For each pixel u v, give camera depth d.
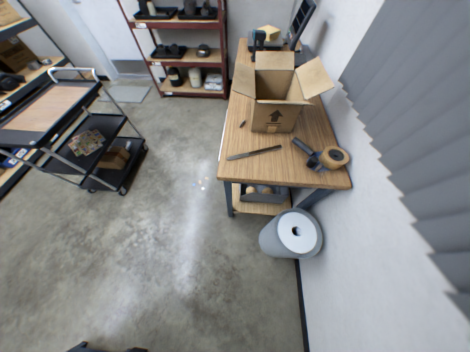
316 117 0.912
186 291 1.201
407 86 0.448
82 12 2.228
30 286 1.238
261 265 1.283
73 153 1.321
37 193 1.679
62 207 1.588
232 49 2.268
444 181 0.351
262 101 0.628
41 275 1.277
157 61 2.082
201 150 1.954
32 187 1.719
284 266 1.276
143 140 1.840
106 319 1.124
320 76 0.681
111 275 1.267
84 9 2.196
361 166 0.654
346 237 0.712
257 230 1.430
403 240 0.469
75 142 1.378
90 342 1.063
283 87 0.901
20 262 1.330
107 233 1.443
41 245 1.399
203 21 1.691
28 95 1.879
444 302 0.369
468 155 0.324
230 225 1.459
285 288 1.199
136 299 1.181
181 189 1.669
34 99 1.156
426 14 0.415
